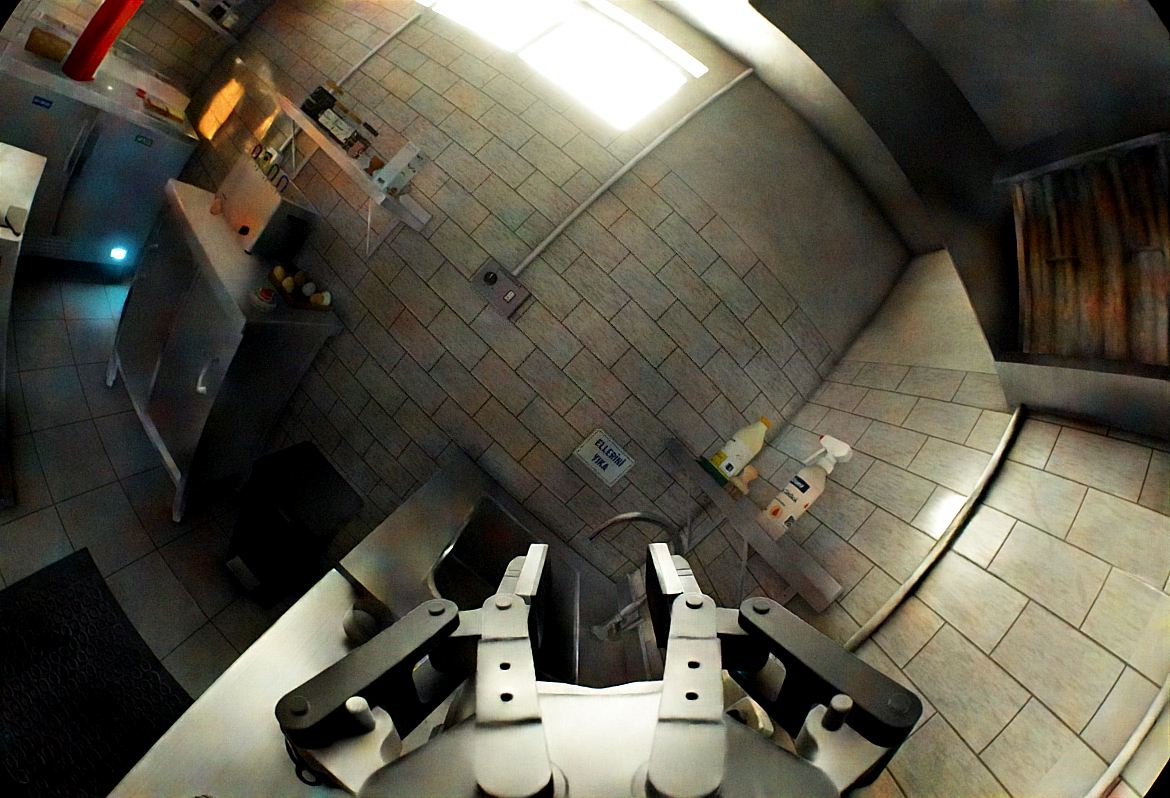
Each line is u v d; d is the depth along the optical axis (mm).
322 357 1121
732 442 1052
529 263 1080
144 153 649
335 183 1044
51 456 359
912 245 1040
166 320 687
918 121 371
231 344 698
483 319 1112
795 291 1103
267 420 1049
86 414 565
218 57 875
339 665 61
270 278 848
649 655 820
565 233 1081
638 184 1062
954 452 514
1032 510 292
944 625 326
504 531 1068
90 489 483
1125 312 145
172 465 755
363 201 1056
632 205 1071
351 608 396
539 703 55
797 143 1035
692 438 1159
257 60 927
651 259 1092
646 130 1037
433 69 993
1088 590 136
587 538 819
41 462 310
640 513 815
